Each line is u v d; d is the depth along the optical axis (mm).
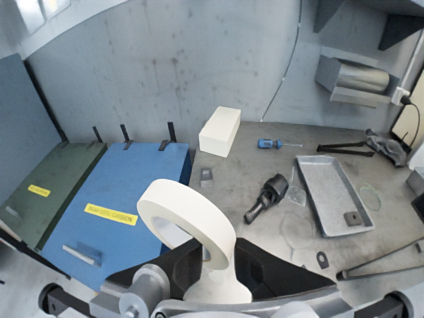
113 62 606
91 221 417
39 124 697
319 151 515
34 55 566
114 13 477
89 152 701
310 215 349
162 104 721
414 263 185
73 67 620
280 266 69
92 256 337
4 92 454
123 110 762
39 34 498
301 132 619
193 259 99
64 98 741
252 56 546
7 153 496
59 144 807
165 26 510
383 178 384
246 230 347
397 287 172
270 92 621
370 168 427
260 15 452
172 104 716
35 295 697
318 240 299
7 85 466
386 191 345
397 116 527
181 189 96
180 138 834
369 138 505
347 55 452
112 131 861
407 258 200
